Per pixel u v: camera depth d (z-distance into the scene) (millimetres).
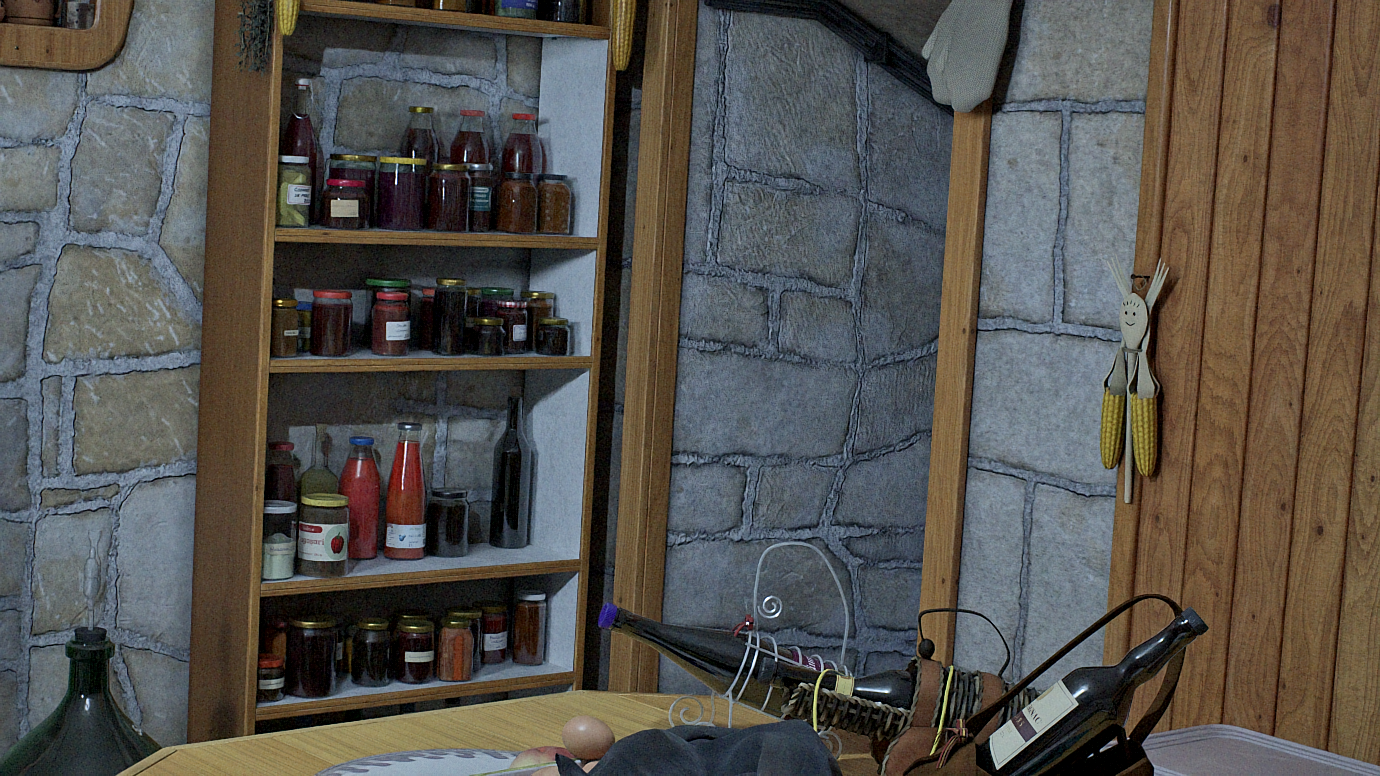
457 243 4213
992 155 3803
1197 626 2420
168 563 4175
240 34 3928
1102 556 3635
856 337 4845
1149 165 3505
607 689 4647
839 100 4734
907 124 4862
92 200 4004
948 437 3861
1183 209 3467
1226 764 3127
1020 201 3756
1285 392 3328
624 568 4559
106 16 3949
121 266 4051
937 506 3884
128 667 4151
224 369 4089
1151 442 3483
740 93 4568
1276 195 3334
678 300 4516
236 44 3920
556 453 4534
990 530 3822
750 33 4566
